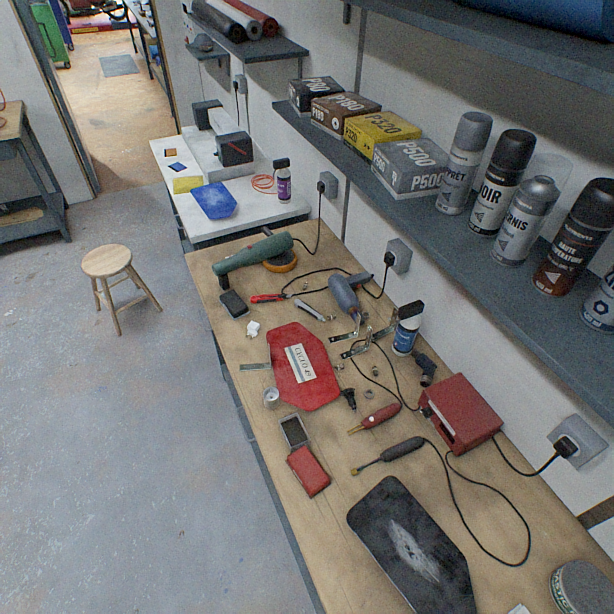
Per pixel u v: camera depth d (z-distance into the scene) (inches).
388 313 55.85
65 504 70.84
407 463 41.12
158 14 115.07
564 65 17.94
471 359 45.16
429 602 32.21
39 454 77.16
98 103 208.43
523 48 19.43
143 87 226.03
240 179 81.72
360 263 63.56
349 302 53.82
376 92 46.27
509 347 39.14
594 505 35.27
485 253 30.39
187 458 76.93
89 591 61.98
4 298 107.02
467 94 34.54
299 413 45.08
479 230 31.58
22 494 71.97
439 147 37.00
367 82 47.26
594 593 31.30
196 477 74.41
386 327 53.81
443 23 23.34
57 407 84.30
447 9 25.68
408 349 49.52
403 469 40.68
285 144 77.51
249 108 91.13
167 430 80.93
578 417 33.57
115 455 77.18
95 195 141.81
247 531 68.09
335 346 51.76
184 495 72.13
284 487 39.40
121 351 94.80
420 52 38.05
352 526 36.14
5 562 64.63
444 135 38.55
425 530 35.92
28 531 67.79
